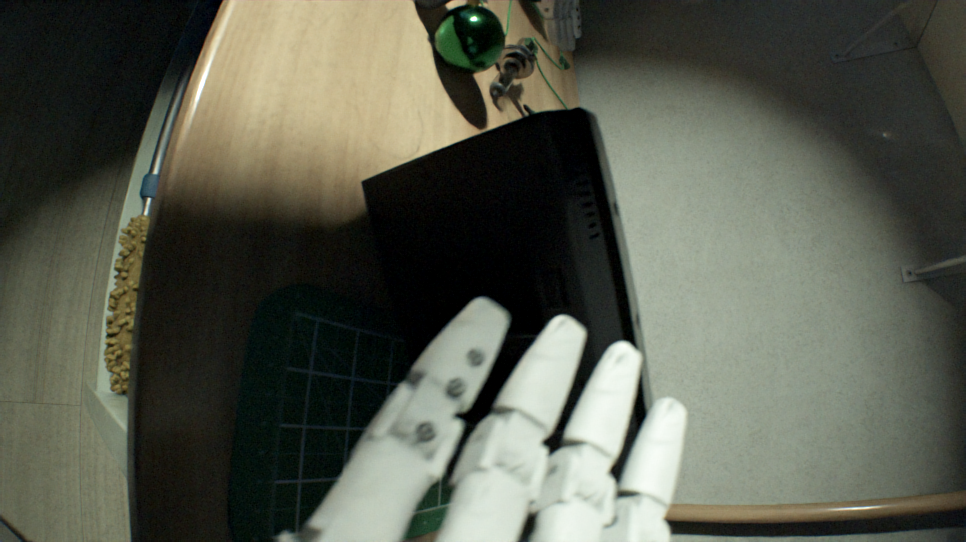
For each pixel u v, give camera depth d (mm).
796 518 351
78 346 502
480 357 80
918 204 366
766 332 461
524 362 91
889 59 401
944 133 350
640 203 596
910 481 313
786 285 457
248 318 155
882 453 342
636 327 163
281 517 144
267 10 175
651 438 94
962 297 318
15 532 343
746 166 513
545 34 566
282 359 162
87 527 439
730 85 542
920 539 286
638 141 615
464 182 169
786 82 491
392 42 260
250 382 148
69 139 513
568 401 167
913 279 358
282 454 152
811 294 436
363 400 196
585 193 167
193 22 575
